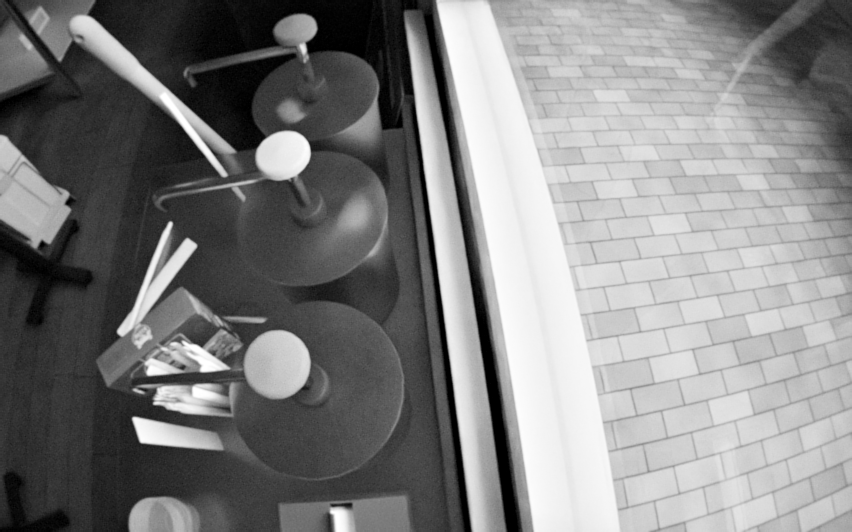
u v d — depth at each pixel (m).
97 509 1.236
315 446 0.319
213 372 0.274
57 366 1.433
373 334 0.352
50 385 1.404
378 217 0.392
